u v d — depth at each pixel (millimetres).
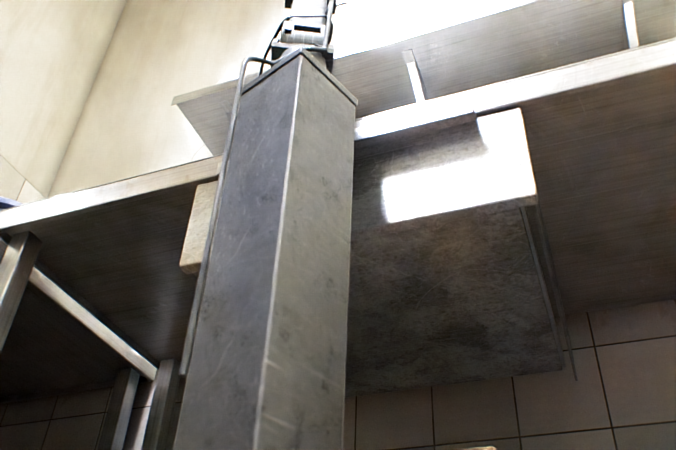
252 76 1674
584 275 1182
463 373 1148
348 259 697
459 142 874
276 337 566
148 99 2294
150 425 1392
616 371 1188
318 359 598
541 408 1196
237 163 752
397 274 934
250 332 576
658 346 1188
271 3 2384
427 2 2053
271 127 742
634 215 1055
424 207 829
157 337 1412
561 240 1110
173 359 1476
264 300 587
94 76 2518
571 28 1531
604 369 1198
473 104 898
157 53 2462
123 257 1198
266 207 663
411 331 1049
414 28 1553
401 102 1717
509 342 1062
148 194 1042
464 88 1675
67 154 2269
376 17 2102
